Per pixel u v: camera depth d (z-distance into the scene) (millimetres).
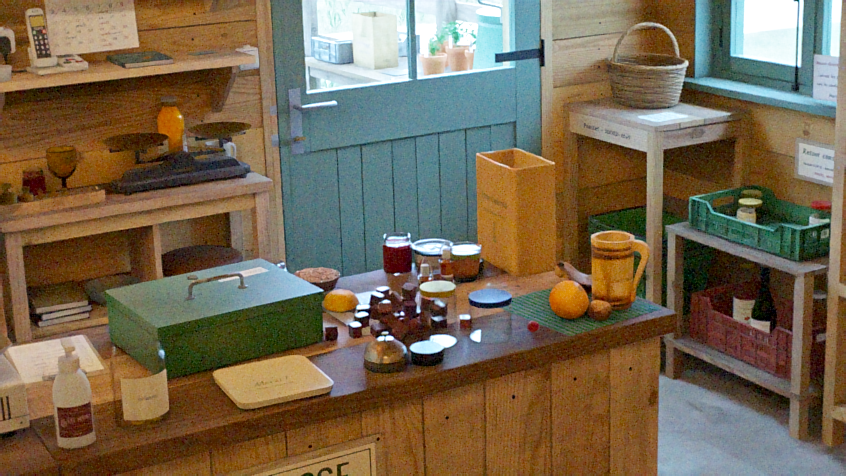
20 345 2714
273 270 2782
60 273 4224
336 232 4693
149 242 4101
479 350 2602
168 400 2317
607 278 2775
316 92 4534
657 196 4670
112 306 2663
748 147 4837
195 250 4324
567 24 4995
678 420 4433
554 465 2722
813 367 4339
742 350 4500
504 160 3167
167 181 4101
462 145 4880
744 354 4494
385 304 2734
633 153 5273
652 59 5110
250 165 4473
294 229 4596
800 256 4205
